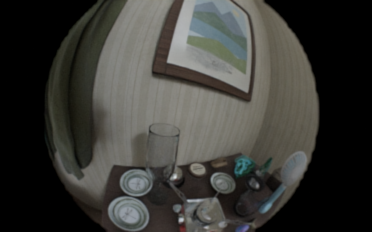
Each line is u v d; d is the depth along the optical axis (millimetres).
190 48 227
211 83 266
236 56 286
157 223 103
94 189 228
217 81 272
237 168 301
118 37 163
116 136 231
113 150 235
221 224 80
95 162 217
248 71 328
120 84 203
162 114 263
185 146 320
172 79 247
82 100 114
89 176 212
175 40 208
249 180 219
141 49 197
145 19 169
